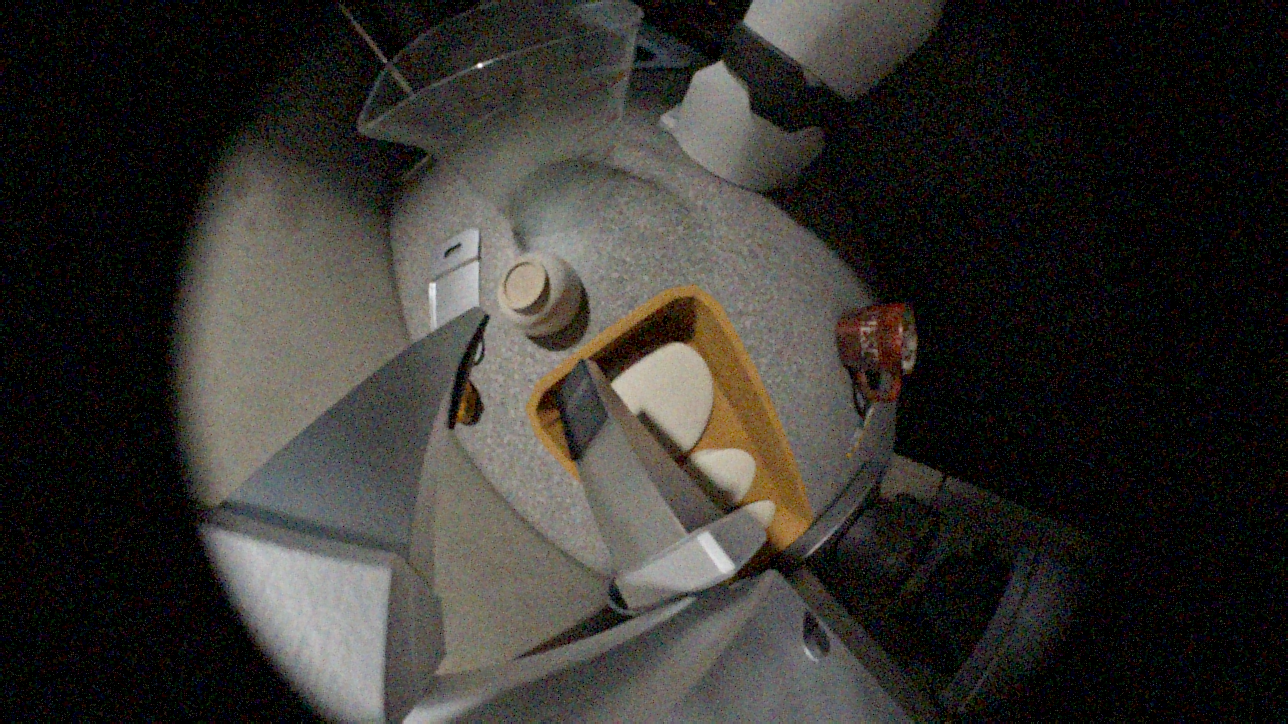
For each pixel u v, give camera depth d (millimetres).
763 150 118
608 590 149
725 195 171
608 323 164
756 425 167
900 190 527
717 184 169
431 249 117
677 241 168
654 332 167
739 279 181
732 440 190
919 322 664
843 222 210
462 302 133
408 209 95
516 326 123
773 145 109
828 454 233
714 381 180
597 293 160
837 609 95
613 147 87
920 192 410
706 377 165
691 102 103
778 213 185
